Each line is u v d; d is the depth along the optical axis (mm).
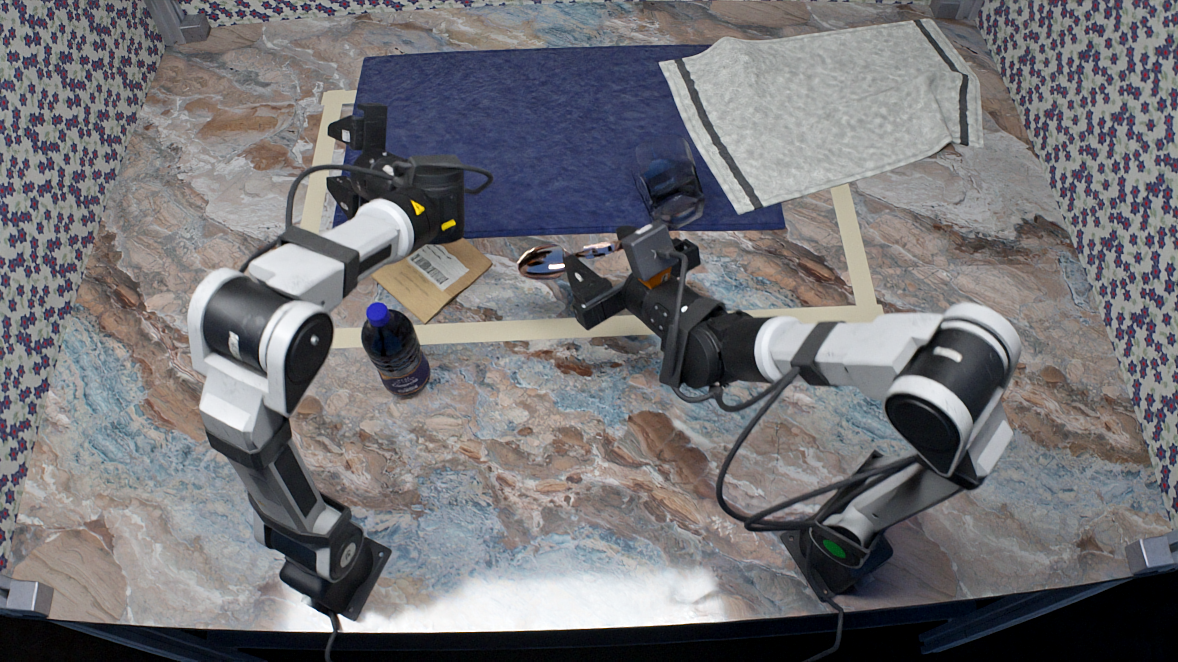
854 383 586
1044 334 1017
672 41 1292
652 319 781
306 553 731
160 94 1244
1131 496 901
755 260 1074
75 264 1044
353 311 1033
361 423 955
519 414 962
